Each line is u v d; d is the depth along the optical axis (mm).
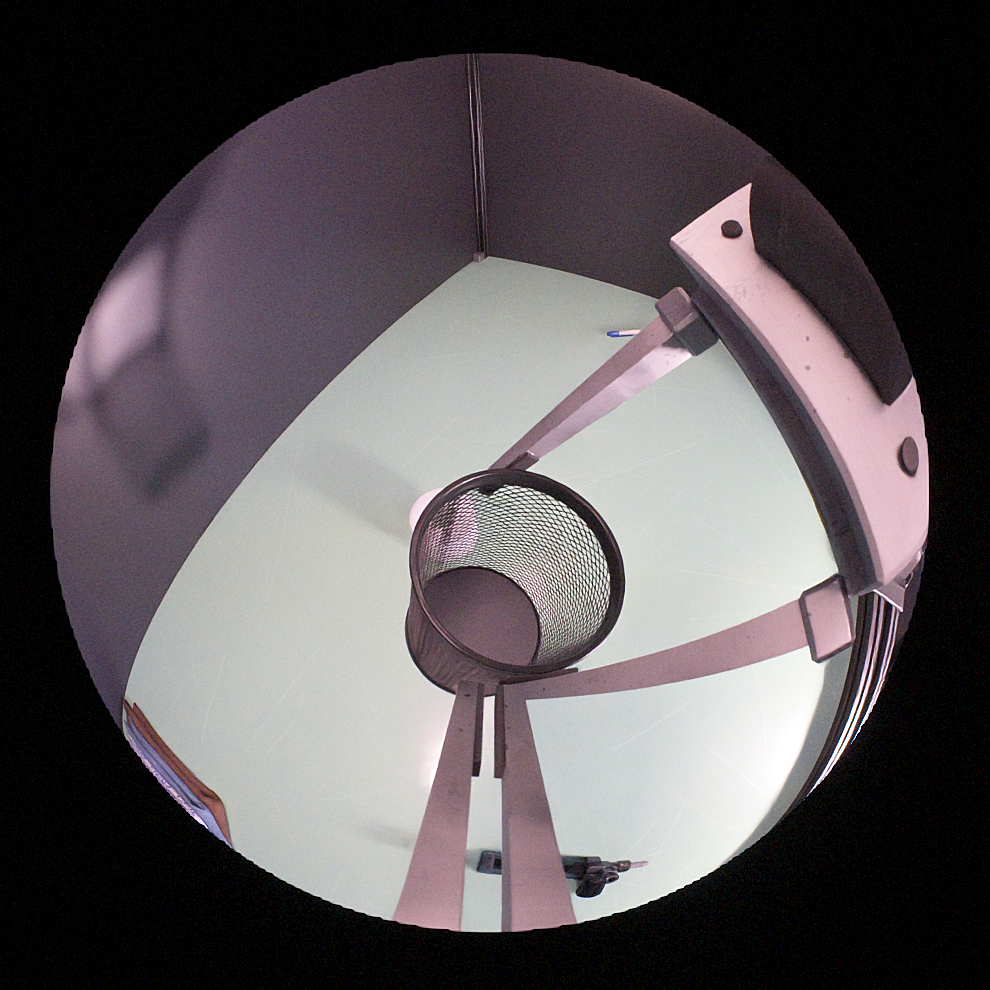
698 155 355
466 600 215
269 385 432
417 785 268
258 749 274
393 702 311
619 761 272
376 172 392
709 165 361
